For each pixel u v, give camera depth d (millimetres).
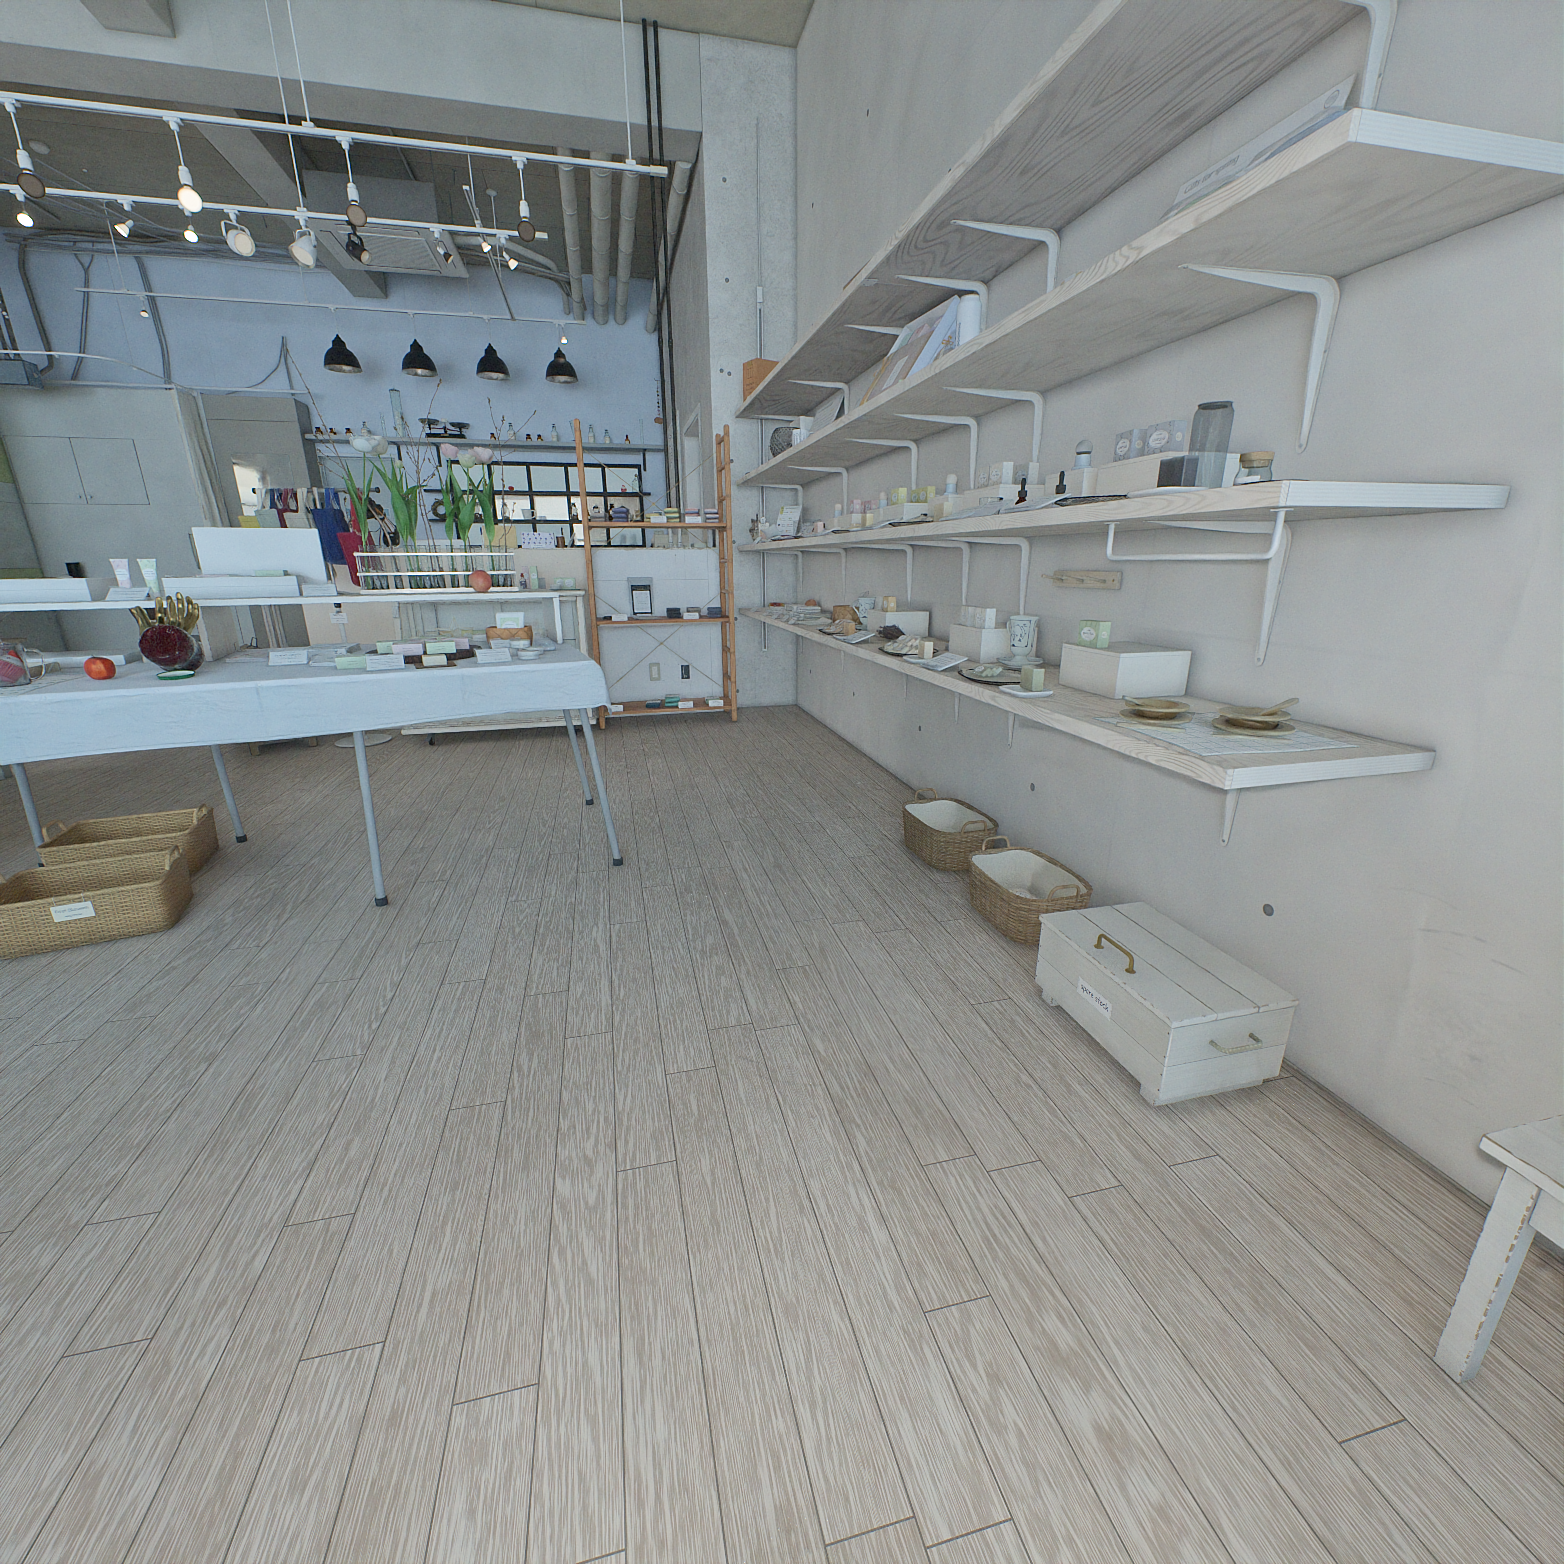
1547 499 1026
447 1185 1224
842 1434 872
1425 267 1151
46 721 1769
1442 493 1039
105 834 2550
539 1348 969
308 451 7025
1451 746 1168
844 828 2844
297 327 6901
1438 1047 1222
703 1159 1274
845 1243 1115
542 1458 850
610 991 1774
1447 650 1163
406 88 3775
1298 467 1384
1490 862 1128
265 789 3386
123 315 6577
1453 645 1154
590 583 4280
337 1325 1000
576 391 7612
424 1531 787
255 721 1950
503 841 2735
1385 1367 940
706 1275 1067
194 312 6688
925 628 2997
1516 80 1023
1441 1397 906
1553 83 985
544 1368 945
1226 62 1332
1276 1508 801
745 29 3975
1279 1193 1198
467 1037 1606
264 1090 1448
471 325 7224
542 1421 887
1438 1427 875
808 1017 1668
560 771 3646
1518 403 1049
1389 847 1275
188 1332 992
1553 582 1027
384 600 2469
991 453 2444
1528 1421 880
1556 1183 787
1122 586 1878
